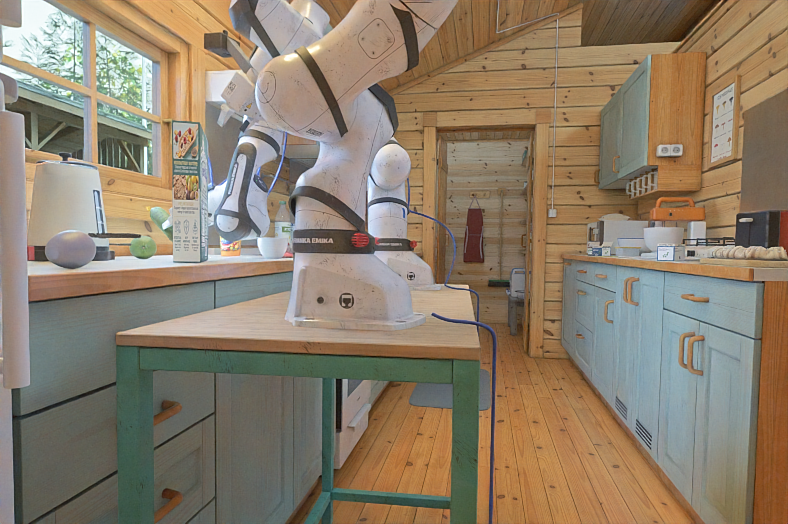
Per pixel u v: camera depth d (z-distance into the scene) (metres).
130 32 1.659
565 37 4.135
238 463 1.166
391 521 1.691
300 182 0.750
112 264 0.938
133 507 0.642
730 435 1.346
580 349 3.411
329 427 1.608
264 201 1.377
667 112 2.909
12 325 0.501
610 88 4.092
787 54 2.091
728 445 1.353
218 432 1.068
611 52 4.079
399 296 0.725
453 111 4.325
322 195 0.722
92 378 0.719
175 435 0.929
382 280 0.715
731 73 2.569
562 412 2.851
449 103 4.323
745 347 1.273
